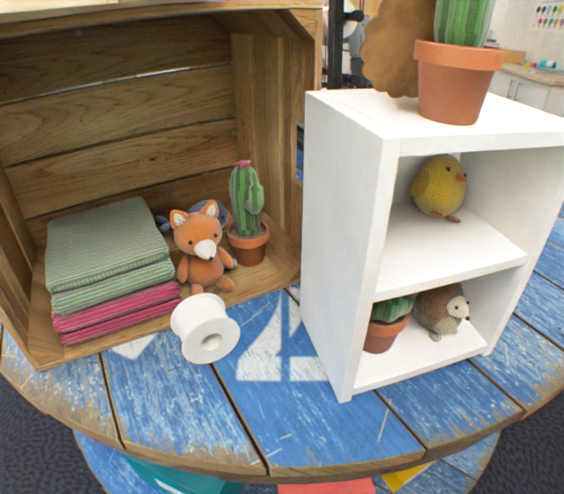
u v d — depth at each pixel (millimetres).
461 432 401
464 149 273
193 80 662
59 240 569
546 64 2628
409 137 255
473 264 379
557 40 2598
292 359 509
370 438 406
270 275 646
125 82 608
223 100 711
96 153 649
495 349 501
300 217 610
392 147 257
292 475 394
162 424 429
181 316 491
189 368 501
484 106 349
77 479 1022
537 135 284
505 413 415
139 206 654
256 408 447
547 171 344
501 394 438
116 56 577
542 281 618
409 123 283
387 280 362
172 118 684
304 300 538
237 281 635
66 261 519
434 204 435
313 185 415
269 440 411
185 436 416
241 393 466
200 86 675
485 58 240
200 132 725
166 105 665
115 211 643
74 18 300
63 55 536
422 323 491
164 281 547
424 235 427
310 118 385
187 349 471
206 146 747
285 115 553
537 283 614
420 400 444
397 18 280
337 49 724
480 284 480
